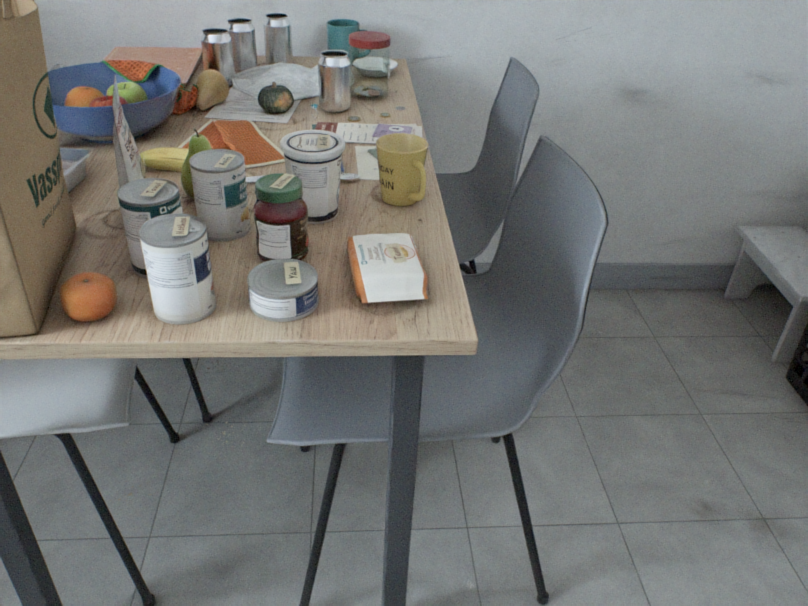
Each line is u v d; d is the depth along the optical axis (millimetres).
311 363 1230
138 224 865
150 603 1311
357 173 1210
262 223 915
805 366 1868
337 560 1421
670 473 1651
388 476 1049
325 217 1048
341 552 1436
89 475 1169
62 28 1760
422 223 1067
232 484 1571
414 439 996
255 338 815
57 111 1180
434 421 1104
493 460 1663
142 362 1907
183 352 813
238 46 1609
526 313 1261
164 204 861
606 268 2263
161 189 889
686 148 2059
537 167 1240
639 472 1650
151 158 1160
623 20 1840
